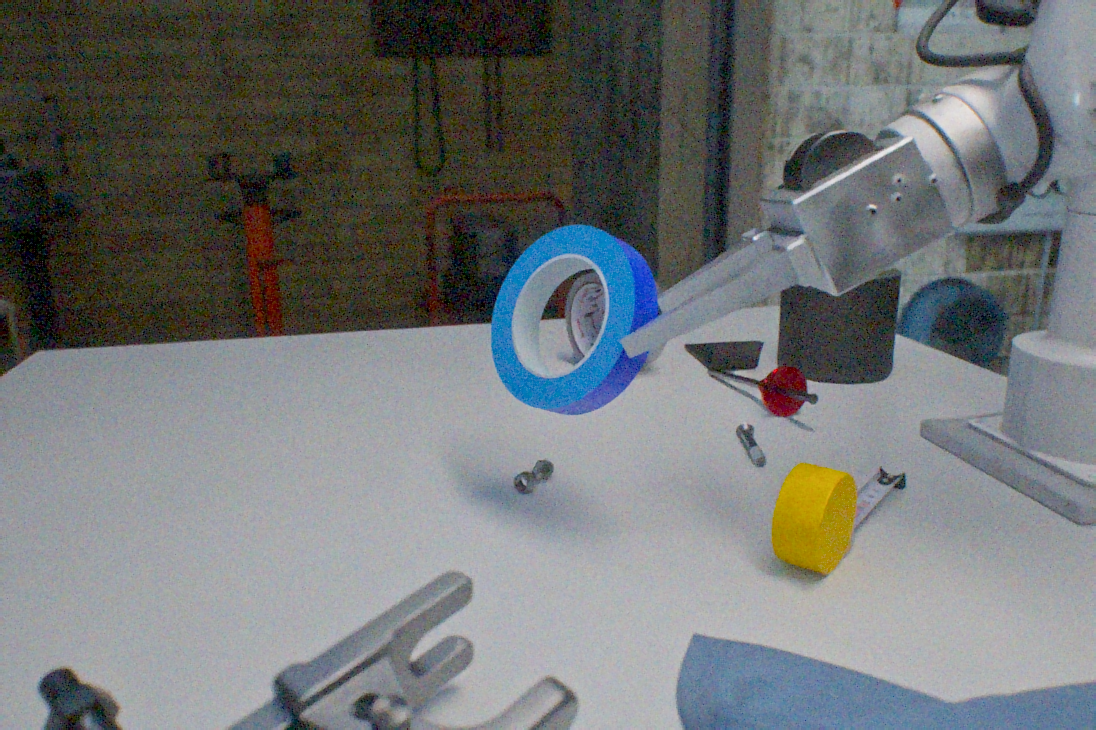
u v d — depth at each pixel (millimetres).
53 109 3042
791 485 489
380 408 804
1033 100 430
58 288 3202
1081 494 564
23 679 416
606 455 682
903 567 506
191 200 3206
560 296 2702
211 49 3084
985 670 411
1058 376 597
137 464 680
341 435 736
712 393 832
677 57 2264
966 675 407
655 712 385
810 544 476
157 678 415
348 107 3221
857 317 831
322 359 975
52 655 434
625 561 518
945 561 512
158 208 3192
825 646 431
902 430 726
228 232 3260
